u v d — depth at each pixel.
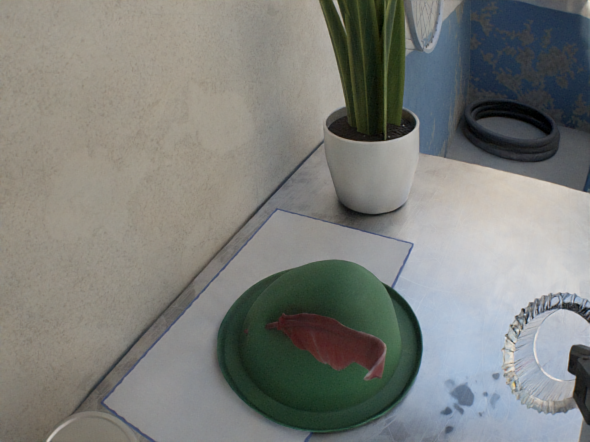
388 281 0.559
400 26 0.545
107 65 0.407
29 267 0.382
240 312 0.547
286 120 0.752
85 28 0.367
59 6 0.331
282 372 0.414
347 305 0.377
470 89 2.774
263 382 0.441
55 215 0.400
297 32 0.709
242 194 0.691
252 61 0.624
